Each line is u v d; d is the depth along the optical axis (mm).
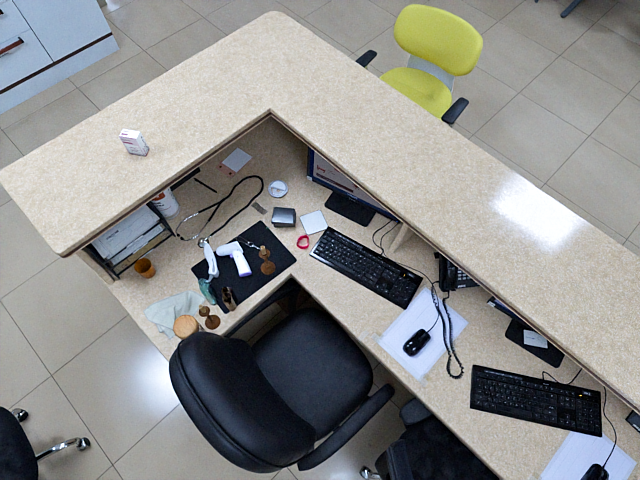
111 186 1419
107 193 1406
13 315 2416
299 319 1937
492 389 1498
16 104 3137
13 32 2810
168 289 1677
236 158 1968
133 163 1463
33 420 2168
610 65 3422
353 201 1862
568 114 3174
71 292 2484
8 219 2701
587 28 3627
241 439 1075
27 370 2280
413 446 1697
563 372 1551
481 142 3040
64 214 1367
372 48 3476
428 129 1551
